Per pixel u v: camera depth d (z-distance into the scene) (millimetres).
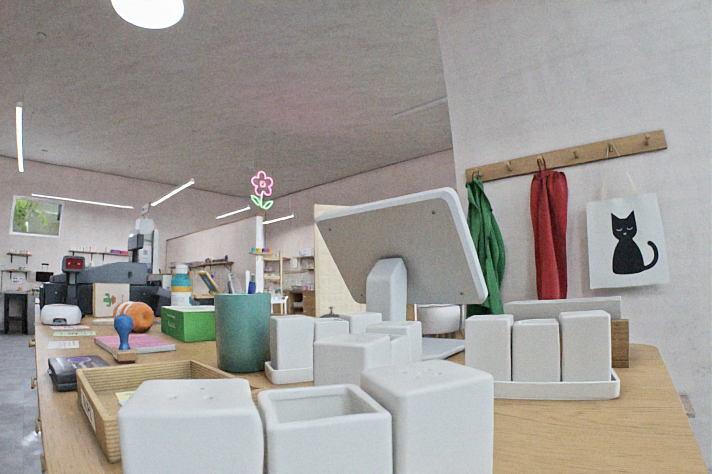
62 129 4677
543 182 1615
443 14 2129
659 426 175
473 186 1819
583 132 1539
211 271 6247
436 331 4035
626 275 1317
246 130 5572
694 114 1182
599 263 1404
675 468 127
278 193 9691
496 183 1836
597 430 193
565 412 235
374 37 3415
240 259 5591
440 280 536
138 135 5325
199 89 4190
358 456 105
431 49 3614
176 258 7507
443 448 115
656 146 1288
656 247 1239
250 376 399
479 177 1884
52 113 4138
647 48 1316
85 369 264
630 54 1375
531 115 1724
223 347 417
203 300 5240
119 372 288
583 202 1526
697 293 1145
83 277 1032
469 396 122
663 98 1276
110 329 719
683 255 1201
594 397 248
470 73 1979
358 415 108
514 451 187
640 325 1296
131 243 1233
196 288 6656
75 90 3708
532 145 1714
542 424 221
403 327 296
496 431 221
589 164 1515
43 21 2435
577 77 1560
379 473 106
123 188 7300
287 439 98
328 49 3602
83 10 2458
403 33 3348
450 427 118
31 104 3781
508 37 1822
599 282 1394
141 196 7634
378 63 3898
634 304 1326
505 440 205
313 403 138
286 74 4050
